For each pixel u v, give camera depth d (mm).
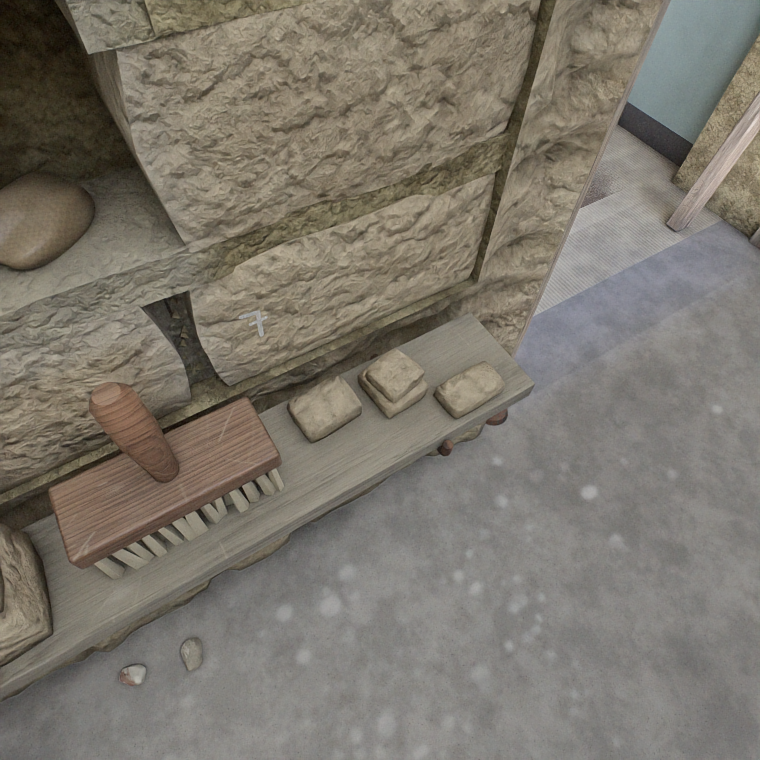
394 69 348
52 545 480
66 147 381
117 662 864
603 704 858
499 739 826
